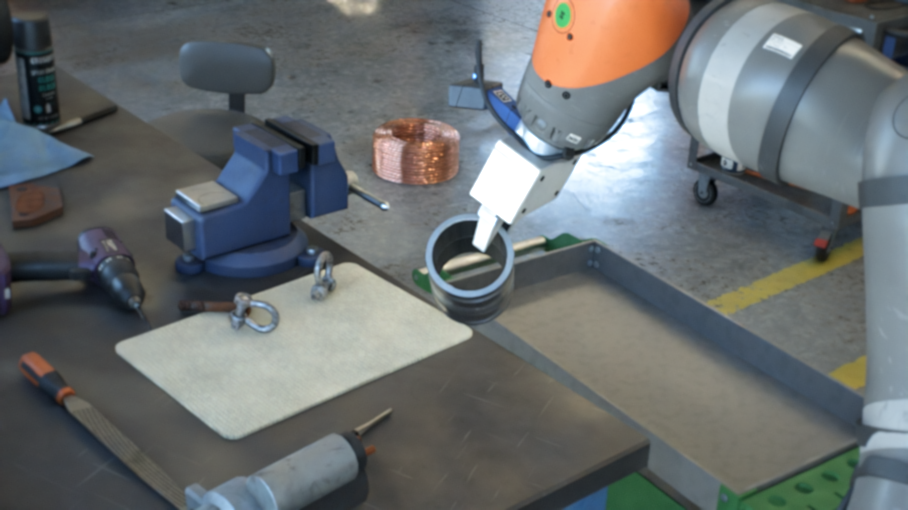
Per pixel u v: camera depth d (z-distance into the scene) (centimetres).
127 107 509.3
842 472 169.5
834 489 166.0
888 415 84.0
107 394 148.0
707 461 179.3
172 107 511.3
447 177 456.4
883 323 85.2
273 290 171.9
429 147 445.1
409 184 449.3
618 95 118.1
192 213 172.4
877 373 85.9
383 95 534.5
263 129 180.7
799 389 196.6
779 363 198.9
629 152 485.8
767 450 182.3
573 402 150.3
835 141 98.0
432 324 165.1
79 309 165.9
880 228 84.6
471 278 216.8
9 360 153.9
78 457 136.6
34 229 187.1
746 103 99.4
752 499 163.3
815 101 97.3
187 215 172.7
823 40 98.1
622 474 142.6
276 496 115.9
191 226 172.0
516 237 413.0
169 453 137.9
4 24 225.2
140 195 199.6
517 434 143.8
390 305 169.3
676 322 215.7
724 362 204.3
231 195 174.5
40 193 195.9
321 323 164.2
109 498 130.4
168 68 555.9
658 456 175.3
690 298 212.6
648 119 520.3
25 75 219.3
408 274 386.2
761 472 177.4
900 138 83.7
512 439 142.8
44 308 165.8
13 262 166.4
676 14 114.6
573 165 130.7
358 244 403.7
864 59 98.5
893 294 84.1
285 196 178.2
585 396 186.5
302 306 168.1
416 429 143.9
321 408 147.0
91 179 204.6
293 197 181.4
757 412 191.3
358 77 554.8
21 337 158.9
